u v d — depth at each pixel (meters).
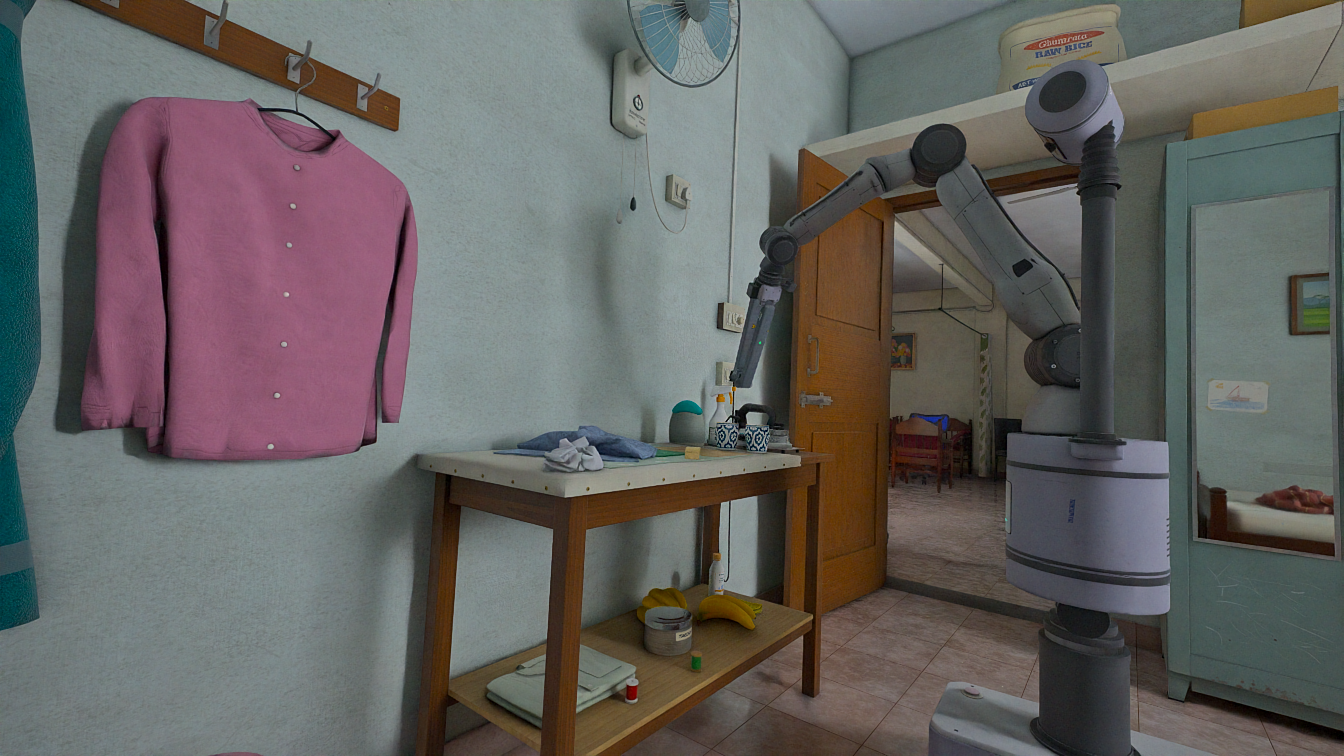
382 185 1.220
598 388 1.801
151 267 0.929
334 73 1.188
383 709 1.285
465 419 1.439
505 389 1.531
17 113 0.788
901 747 1.631
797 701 1.855
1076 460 1.186
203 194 0.983
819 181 2.632
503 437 1.527
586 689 1.283
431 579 1.321
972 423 9.260
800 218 1.468
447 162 1.402
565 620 1.048
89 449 0.926
